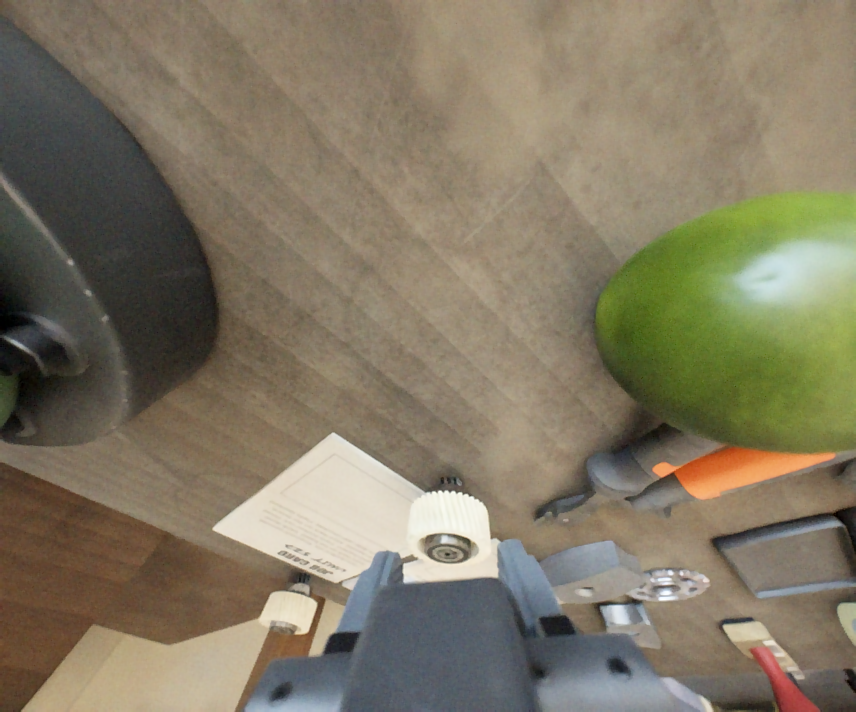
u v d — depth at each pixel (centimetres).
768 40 7.7
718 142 8.9
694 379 6.6
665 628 31.4
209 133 9.9
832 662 32.9
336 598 34.8
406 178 10.1
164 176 10.7
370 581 10.3
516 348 13.6
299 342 14.4
